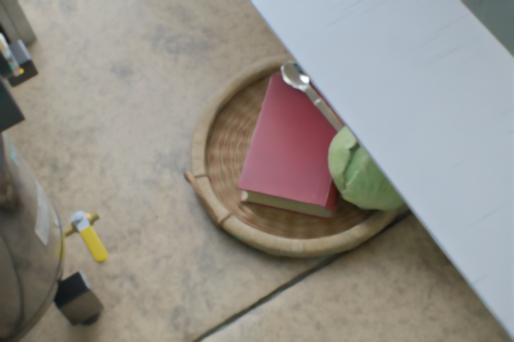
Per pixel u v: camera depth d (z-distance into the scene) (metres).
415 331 1.407
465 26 1.390
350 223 1.498
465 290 1.432
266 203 1.513
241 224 1.481
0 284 1.139
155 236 1.527
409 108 1.329
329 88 1.358
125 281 1.493
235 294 1.464
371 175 1.371
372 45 1.388
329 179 1.474
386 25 1.404
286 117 1.538
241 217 1.519
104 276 1.500
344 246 1.449
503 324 1.162
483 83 1.337
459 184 1.262
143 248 1.518
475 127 1.303
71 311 1.385
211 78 1.672
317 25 1.416
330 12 1.426
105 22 1.758
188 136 1.616
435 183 1.266
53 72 1.711
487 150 1.283
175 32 1.730
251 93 1.637
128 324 1.456
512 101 1.318
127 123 1.641
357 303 1.438
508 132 1.294
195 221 1.534
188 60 1.696
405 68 1.363
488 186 1.256
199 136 1.569
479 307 1.416
